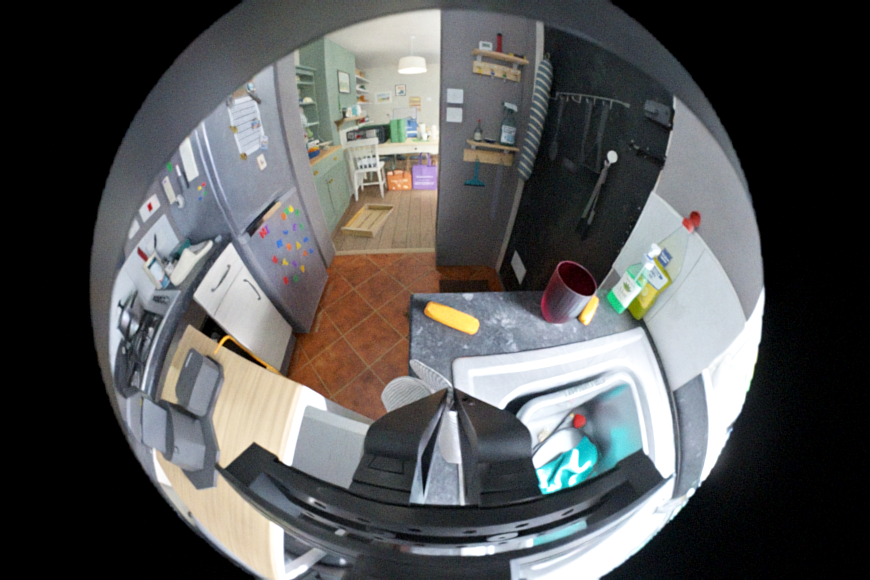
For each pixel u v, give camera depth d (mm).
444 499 156
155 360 180
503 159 1065
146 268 270
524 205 1157
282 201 911
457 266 1757
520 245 1272
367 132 2250
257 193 692
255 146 580
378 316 1418
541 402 246
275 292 927
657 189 229
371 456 52
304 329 1216
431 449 81
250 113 454
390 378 1124
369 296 1536
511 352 296
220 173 430
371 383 1098
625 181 381
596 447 241
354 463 607
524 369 278
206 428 142
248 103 410
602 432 257
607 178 460
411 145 2333
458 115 880
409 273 1699
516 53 532
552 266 911
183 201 411
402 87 3168
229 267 603
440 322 336
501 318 340
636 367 242
